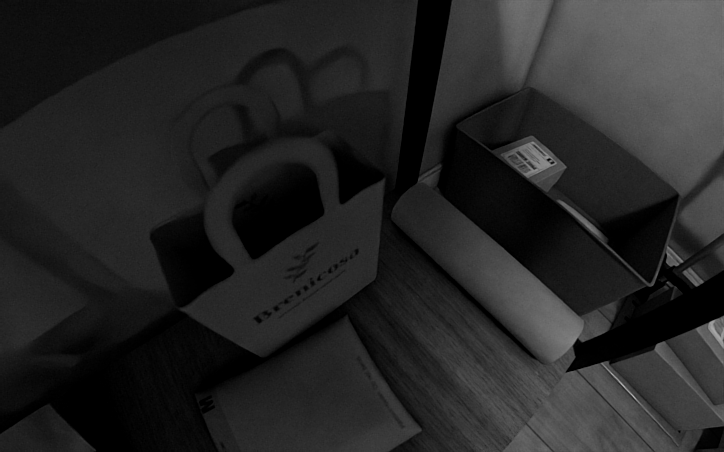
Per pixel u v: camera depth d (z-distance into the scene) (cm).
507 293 42.6
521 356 44.5
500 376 42.7
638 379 51.0
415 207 52.0
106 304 39.2
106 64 21.6
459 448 36.3
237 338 32.6
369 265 46.6
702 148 50.6
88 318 37.8
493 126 82.8
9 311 25.8
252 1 27.3
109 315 40.9
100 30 19.2
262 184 34.8
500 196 69.0
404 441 36.6
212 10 25.3
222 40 28.4
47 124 20.3
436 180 89.9
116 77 23.1
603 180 77.0
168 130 31.0
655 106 57.3
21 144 19.2
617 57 59.7
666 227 53.7
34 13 14.0
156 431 35.2
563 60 73.2
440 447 36.5
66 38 17.4
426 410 40.0
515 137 97.7
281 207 39.9
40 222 24.7
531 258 70.4
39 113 19.2
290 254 29.0
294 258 30.1
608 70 63.7
